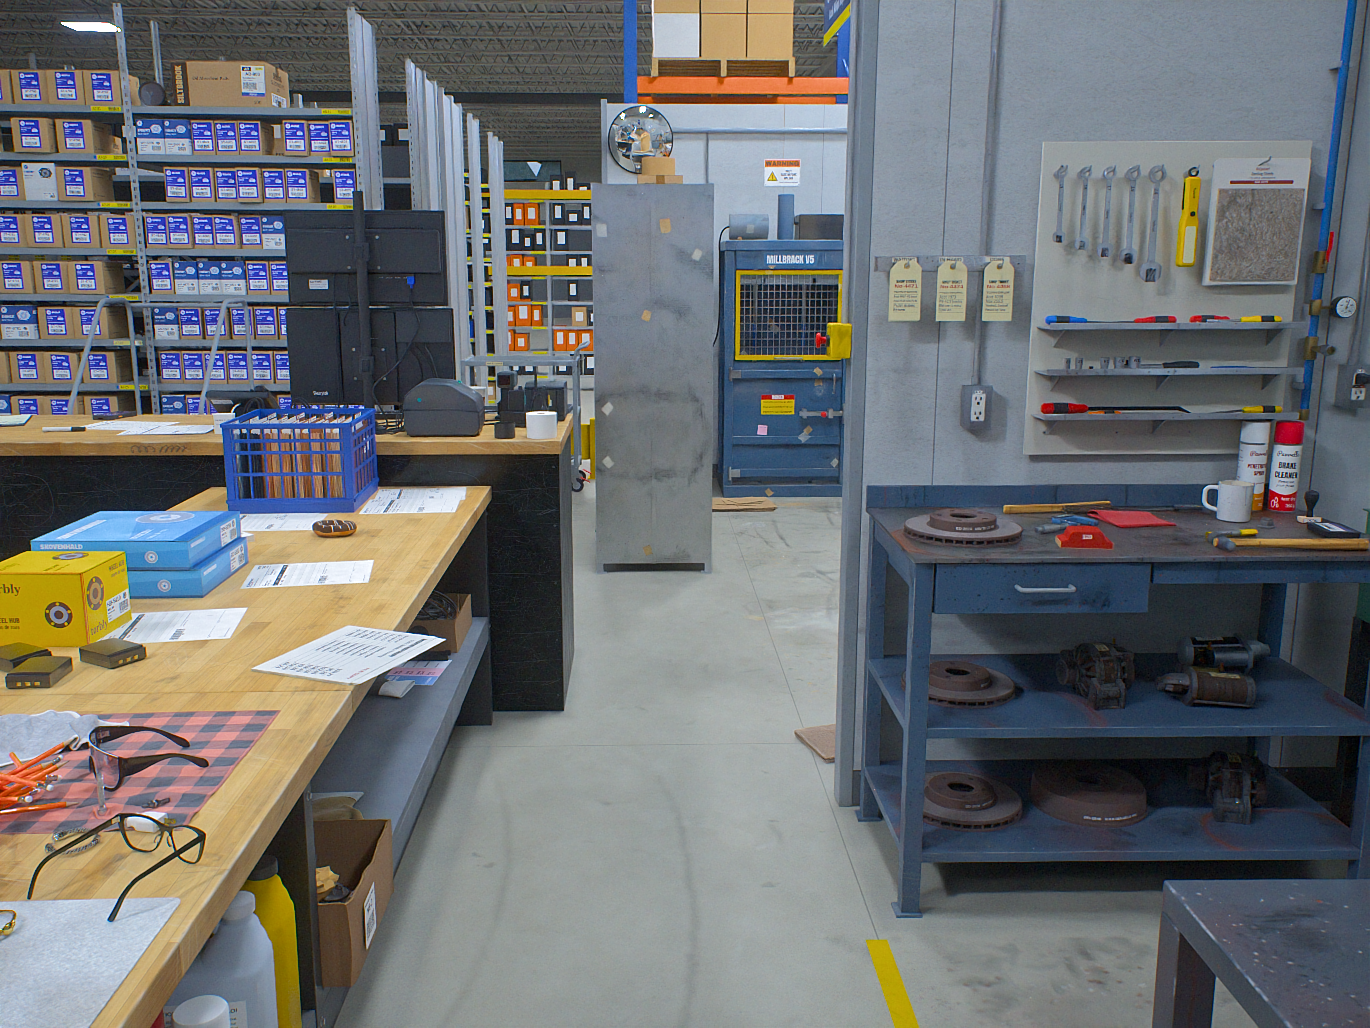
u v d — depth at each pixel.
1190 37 2.995
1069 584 2.659
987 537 2.720
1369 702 2.780
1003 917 2.818
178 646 2.270
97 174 6.155
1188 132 3.041
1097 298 3.089
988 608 2.666
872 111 3.004
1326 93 3.032
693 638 4.917
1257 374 3.142
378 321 4.079
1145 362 3.127
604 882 2.972
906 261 3.007
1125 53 2.997
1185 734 2.751
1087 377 3.130
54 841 1.505
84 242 6.168
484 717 3.977
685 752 3.763
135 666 2.157
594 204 5.603
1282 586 3.203
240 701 1.983
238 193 6.115
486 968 2.611
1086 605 2.672
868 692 3.229
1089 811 2.923
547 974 2.589
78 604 2.251
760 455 7.917
